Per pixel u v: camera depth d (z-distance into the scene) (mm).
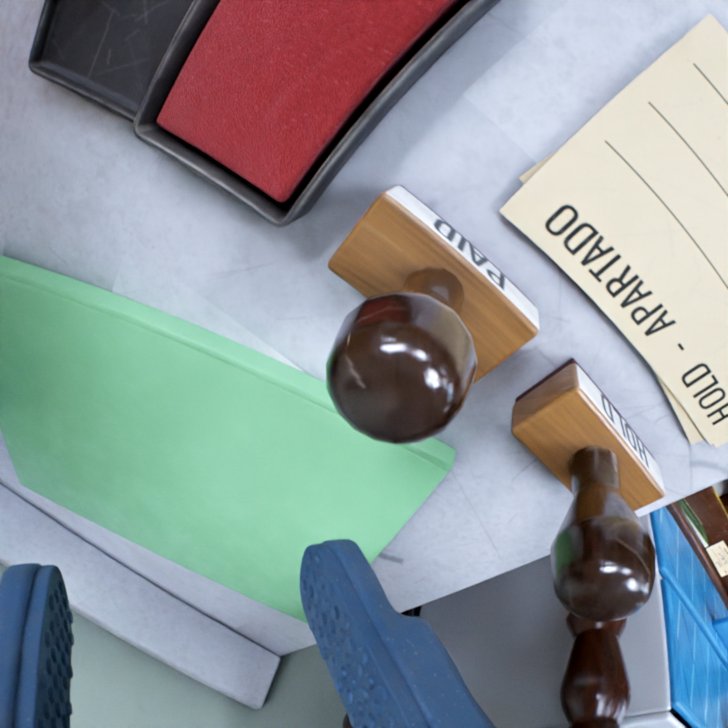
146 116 76
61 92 75
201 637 348
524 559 201
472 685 351
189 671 333
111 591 315
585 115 67
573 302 108
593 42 52
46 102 78
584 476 118
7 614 61
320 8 52
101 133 89
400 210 86
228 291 132
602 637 226
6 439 217
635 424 131
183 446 186
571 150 74
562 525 109
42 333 149
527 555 199
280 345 146
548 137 75
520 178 84
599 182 78
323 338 140
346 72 64
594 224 86
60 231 119
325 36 57
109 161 97
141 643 317
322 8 52
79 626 307
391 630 79
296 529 213
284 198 93
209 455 186
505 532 191
